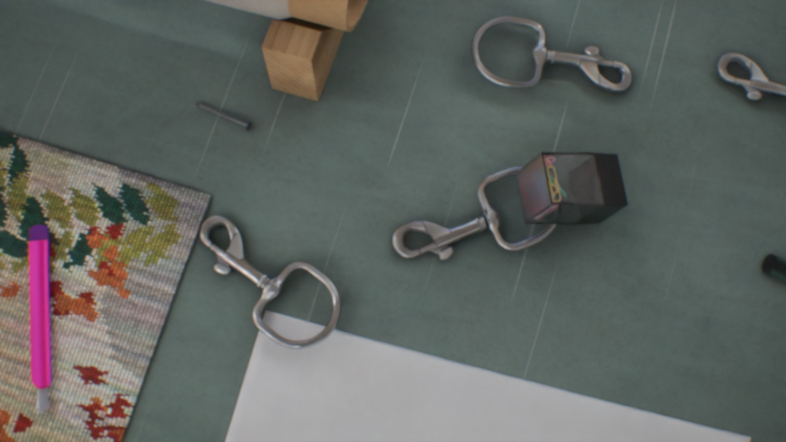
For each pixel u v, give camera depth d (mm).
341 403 856
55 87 942
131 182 911
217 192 910
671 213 900
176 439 849
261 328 865
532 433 847
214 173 915
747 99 930
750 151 916
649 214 900
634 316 874
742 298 877
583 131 923
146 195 907
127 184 911
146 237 896
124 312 878
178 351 870
